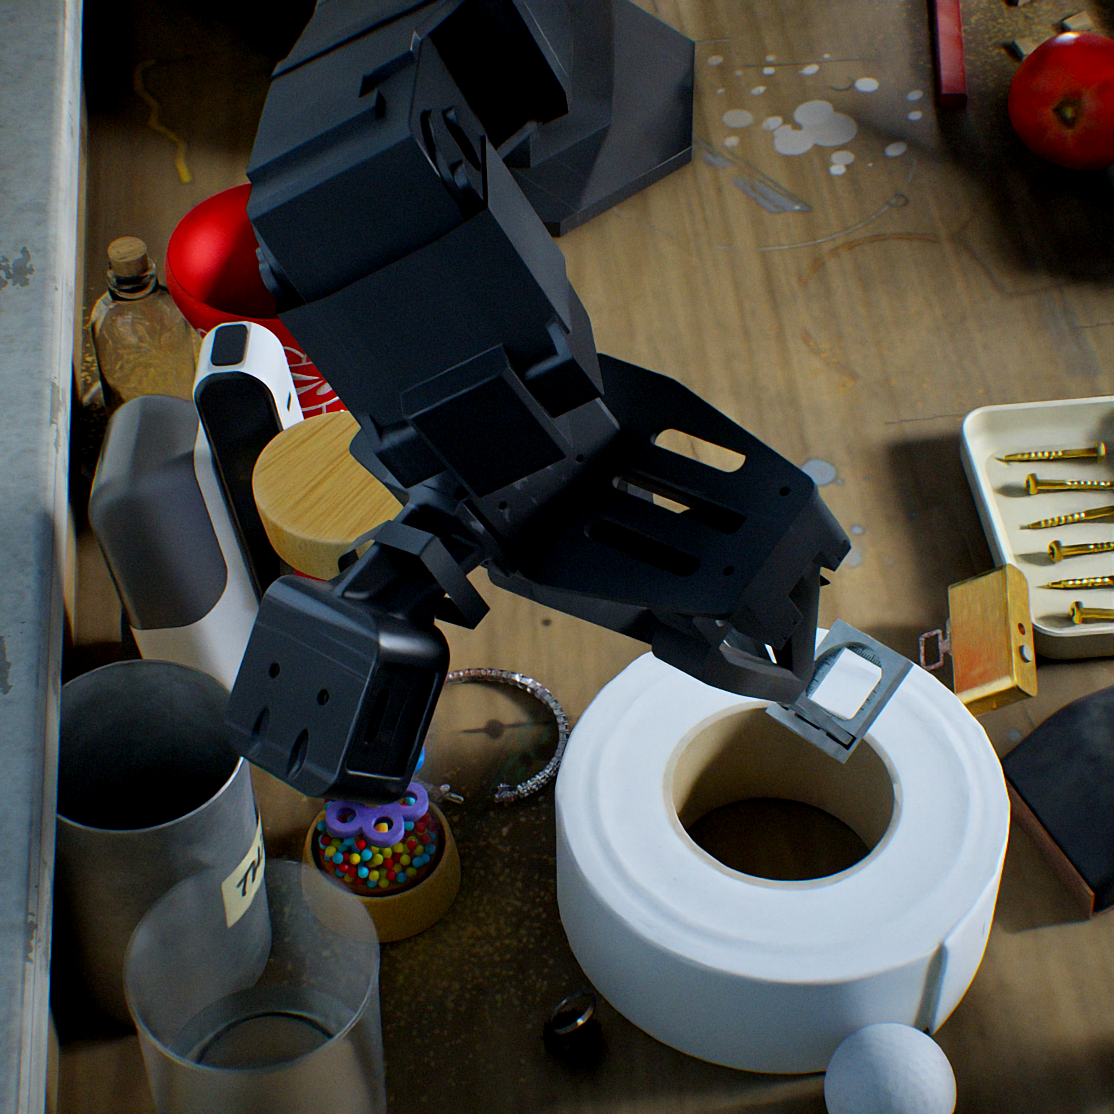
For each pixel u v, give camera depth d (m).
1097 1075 0.843
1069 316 1.113
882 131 1.208
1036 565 1.002
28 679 0.674
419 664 0.605
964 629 0.953
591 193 1.160
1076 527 1.017
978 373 1.087
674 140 1.188
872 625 0.985
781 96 1.228
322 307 0.578
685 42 1.243
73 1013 0.861
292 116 0.595
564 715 0.947
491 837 0.913
